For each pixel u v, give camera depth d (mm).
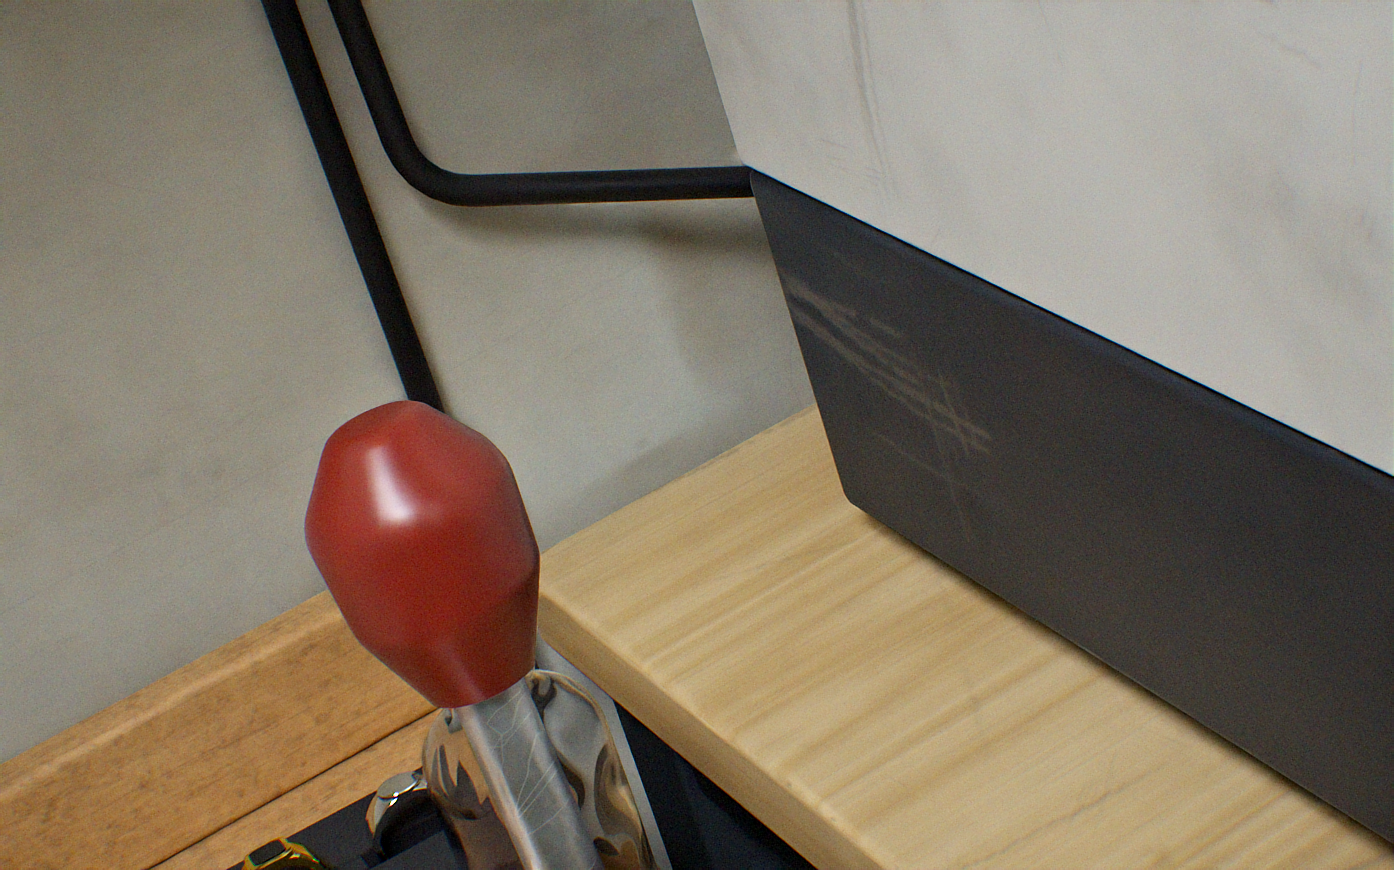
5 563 770
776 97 687
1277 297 539
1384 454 531
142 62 749
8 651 777
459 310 809
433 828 725
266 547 803
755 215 843
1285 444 560
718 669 741
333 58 772
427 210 796
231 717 771
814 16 651
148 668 797
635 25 809
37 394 761
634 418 844
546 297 820
